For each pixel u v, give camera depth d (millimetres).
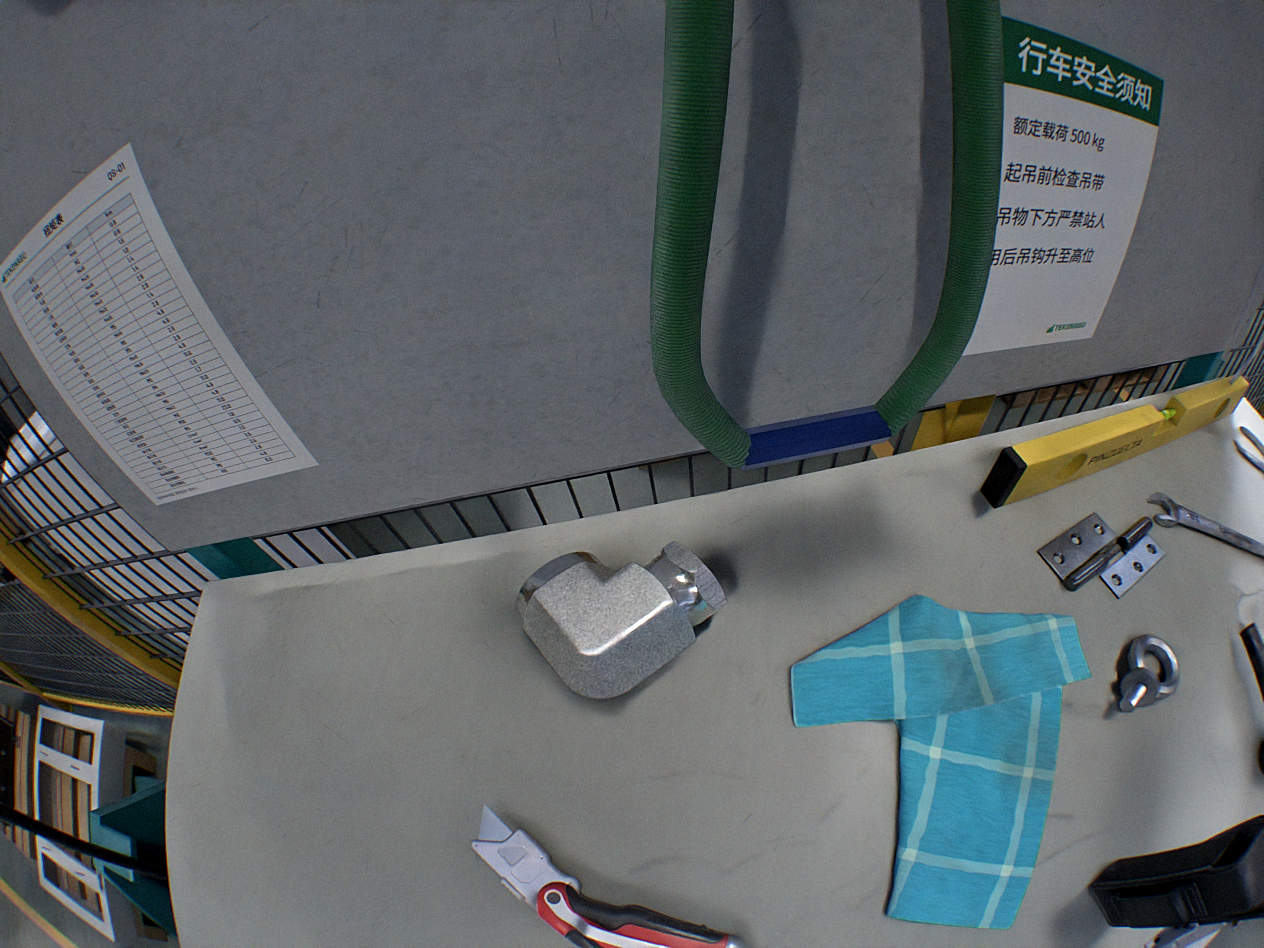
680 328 189
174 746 260
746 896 205
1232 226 255
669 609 272
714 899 205
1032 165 224
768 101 194
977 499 364
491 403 297
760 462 255
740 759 260
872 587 326
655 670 274
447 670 312
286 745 272
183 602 1014
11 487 532
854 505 375
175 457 270
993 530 343
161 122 130
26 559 422
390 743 277
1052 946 135
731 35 116
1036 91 188
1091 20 144
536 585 289
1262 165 194
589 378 297
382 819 241
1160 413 344
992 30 109
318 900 196
